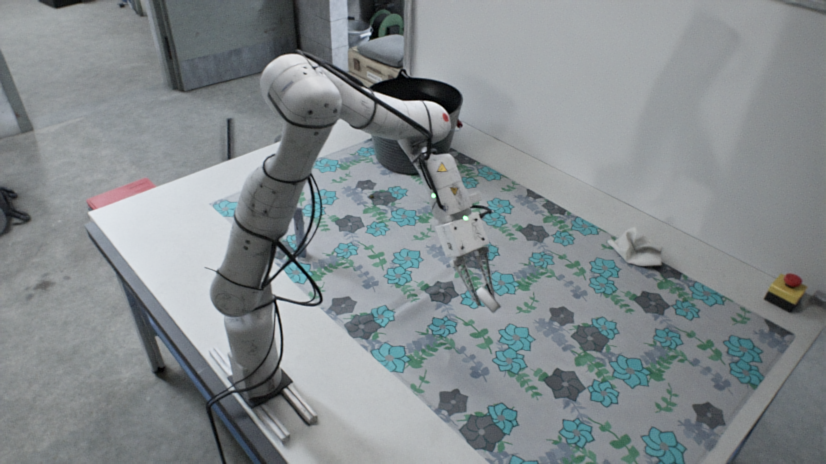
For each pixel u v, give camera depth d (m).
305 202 1.855
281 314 1.474
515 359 1.379
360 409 1.261
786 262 1.592
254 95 4.094
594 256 1.683
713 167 1.638
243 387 1.231
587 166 1.955
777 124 1.473
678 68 1.602
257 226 0.950
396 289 1.554
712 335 1.455
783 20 1.376
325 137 0.874
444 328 1.450
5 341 2.308
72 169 3.292
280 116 0.829
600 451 1.196
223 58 4.153
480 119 2.238
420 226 1.771
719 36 1.493
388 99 0.989
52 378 2.176
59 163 3.338
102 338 2.333
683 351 1.411
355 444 1.195
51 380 2.168
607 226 1.799
